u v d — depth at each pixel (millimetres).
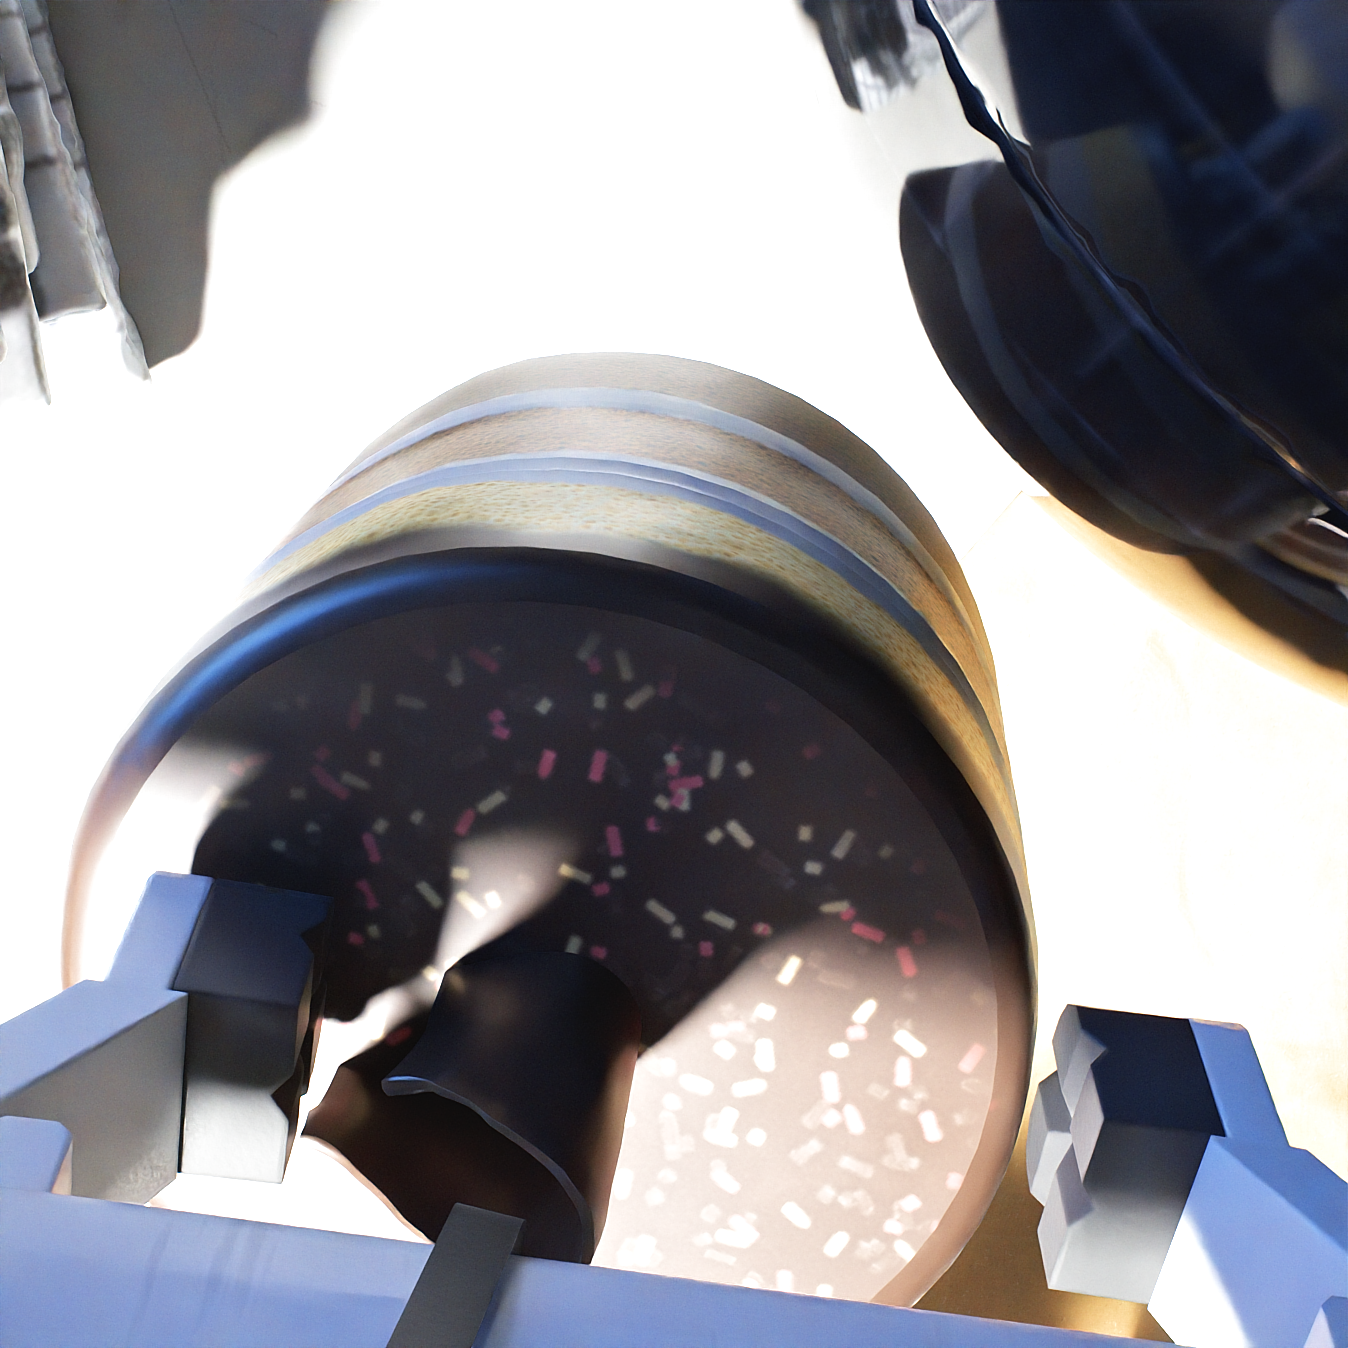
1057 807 367
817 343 353
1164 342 166
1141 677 366
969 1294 376
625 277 348
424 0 339
